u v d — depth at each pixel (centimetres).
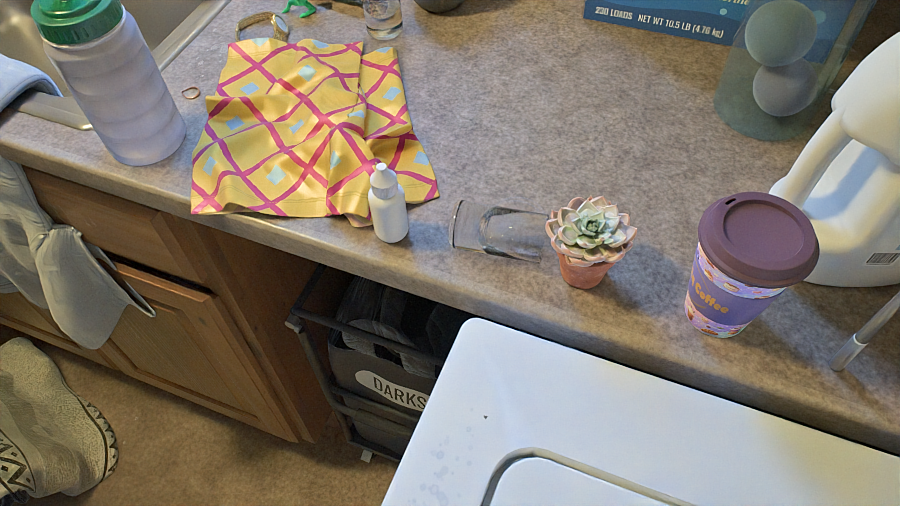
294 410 121.6
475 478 49.8
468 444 51.4
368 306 120.8
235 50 80.0
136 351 124.4
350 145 65.4
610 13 80.6
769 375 54.4
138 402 153.6
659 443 50.9
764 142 69.4
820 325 56.9
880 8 81.8
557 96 74.5
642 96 74.1
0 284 114.9
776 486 48.8
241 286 91.1
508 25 82.2
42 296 110.9
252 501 139.8
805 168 52.4
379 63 77.6
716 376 55.1
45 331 142.8
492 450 51.0
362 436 136.8
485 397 53.5
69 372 158.6
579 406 52.8
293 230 64.7
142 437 148.7
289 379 114.2
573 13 83.2
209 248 81.2
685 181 66.7
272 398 116.3
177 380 129.7
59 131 73.8
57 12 56.9
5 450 125.7
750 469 49.6
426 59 79.0
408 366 98.3
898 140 45.8
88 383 156.8
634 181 66.9
